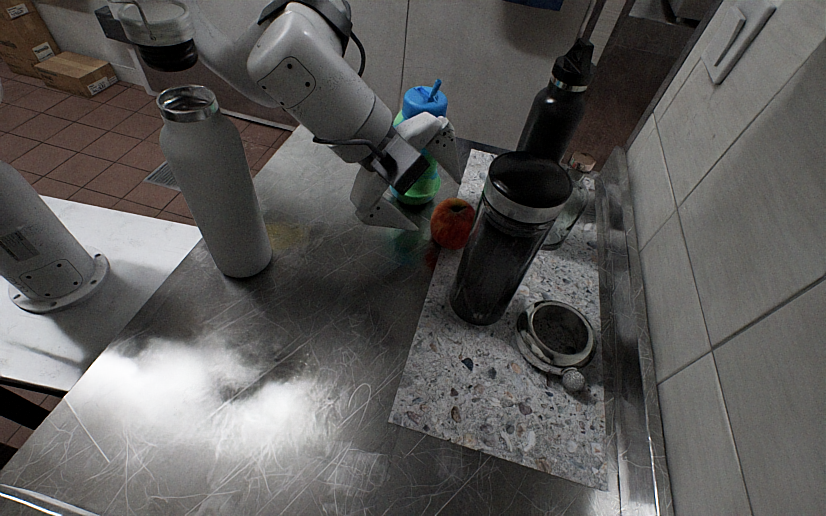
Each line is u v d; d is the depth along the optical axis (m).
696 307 0.394
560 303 0.493
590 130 1.780
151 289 0.602
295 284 0.516
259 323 0.475
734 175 0.392
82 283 0.579
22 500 0.281
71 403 0.399
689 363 0.384
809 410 0.255
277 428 0.403
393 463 0.394
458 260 0.568
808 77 0.334
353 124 0.383
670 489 0.349
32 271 0.517
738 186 0.382
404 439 0.409
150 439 0.385
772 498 0.263
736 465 0.298
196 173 0.372
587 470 0.407
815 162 0.303
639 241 0.554
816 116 0.314
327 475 0.381
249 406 0.414
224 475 0.373
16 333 0.538
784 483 0.258
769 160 0.351
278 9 0.365
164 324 0.462
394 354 0.468
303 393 0.428
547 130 0.553
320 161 0.680
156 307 0.475
